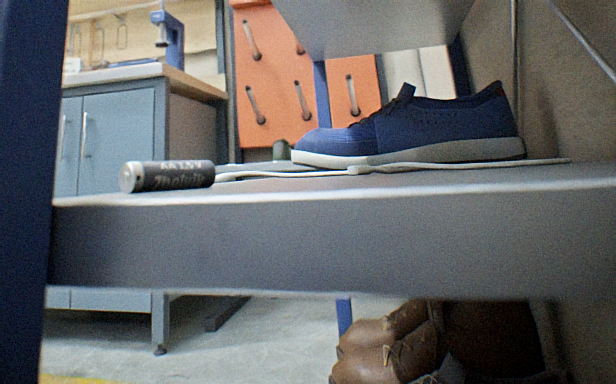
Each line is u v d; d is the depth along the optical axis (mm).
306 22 803
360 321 828
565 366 622
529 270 107
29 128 142
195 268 131
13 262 129
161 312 1297
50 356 1297
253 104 1861
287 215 127
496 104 570
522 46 624
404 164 357
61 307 1390
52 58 157
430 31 897
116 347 1345
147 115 1496
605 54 406
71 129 1570
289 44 2007
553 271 105
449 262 112
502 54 724
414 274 114
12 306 126
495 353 617
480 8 820
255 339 1355
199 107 1883
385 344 772
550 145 571
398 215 119
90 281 139
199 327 1490
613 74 357
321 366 1141
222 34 2207
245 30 1925
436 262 113
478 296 109
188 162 220
